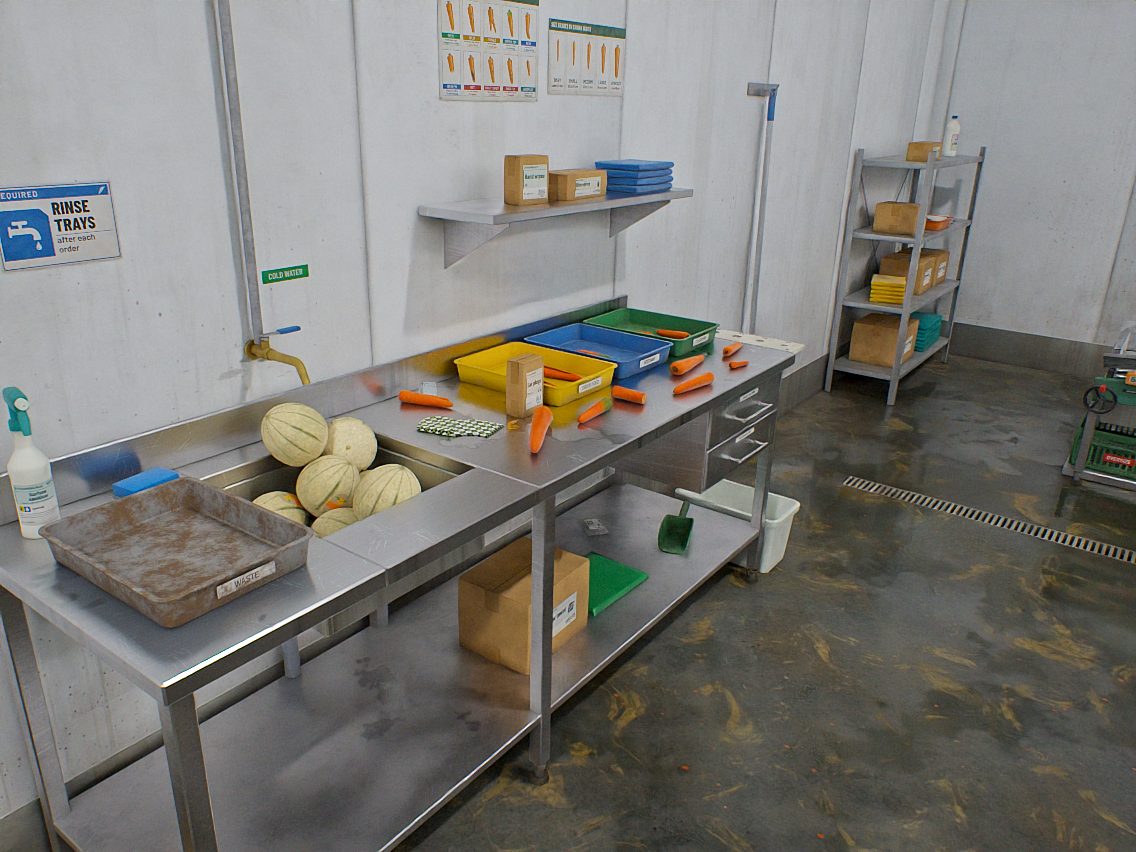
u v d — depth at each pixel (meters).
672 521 3.089
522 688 2.258
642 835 2.100
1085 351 5.748
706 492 3.552
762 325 4.411
